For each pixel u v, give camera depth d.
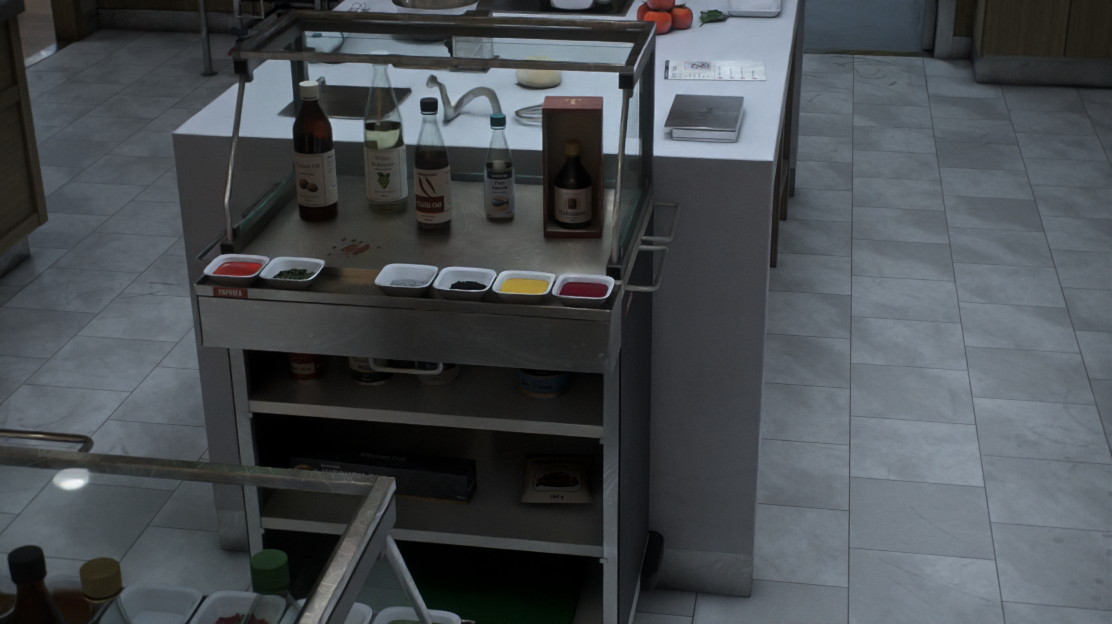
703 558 3.114
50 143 5.877
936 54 6.864
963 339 4.231
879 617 3.068
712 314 2.893
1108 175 5.440
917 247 4.843
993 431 3.757
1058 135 5.857
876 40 7.170
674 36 3.557
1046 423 3.791
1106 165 5.537
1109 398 3.908
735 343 2.909
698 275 2.866
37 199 4.763
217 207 2.978
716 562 3.113
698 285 2.874
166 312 4.442
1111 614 3.070
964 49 6.840
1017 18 6.309
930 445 3.697
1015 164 5.556
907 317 4.365
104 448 3.719
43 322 4.386
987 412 3.846
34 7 7.926
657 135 2.886
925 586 3.164
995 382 3.994
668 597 3.137
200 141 2.928
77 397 3.963
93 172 5.566
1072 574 3.198
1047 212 5.113
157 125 6.072
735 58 3.377
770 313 4.398
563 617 2.790
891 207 5.168
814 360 4.121
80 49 7.149
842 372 4.054
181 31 7.433
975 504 3.452
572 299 2.317
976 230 4.971
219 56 7.013
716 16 3.683
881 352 4.161
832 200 5.235
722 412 2.972
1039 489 3.508
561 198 2.549
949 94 6.363
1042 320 4.339
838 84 6.511
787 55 3.396
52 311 4.455
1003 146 5.743
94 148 5.817
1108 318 4.347
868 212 5.127
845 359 4.124
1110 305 4.428
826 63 6.814
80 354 4.194
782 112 3.127
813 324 4.328
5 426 3.824
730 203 2.799
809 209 5.158
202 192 2.971
